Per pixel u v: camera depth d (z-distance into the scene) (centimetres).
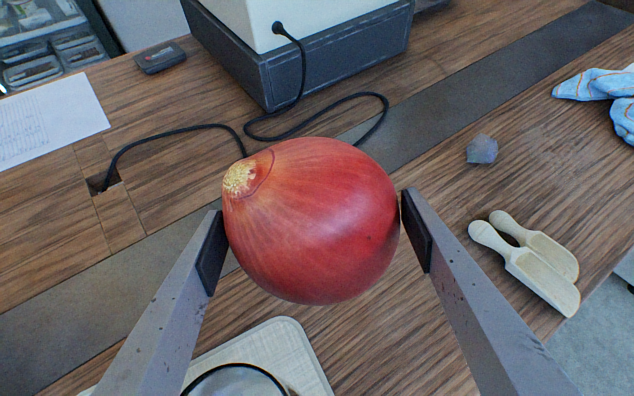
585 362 112.7
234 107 58.4
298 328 35.2
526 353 6.8
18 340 35.5
